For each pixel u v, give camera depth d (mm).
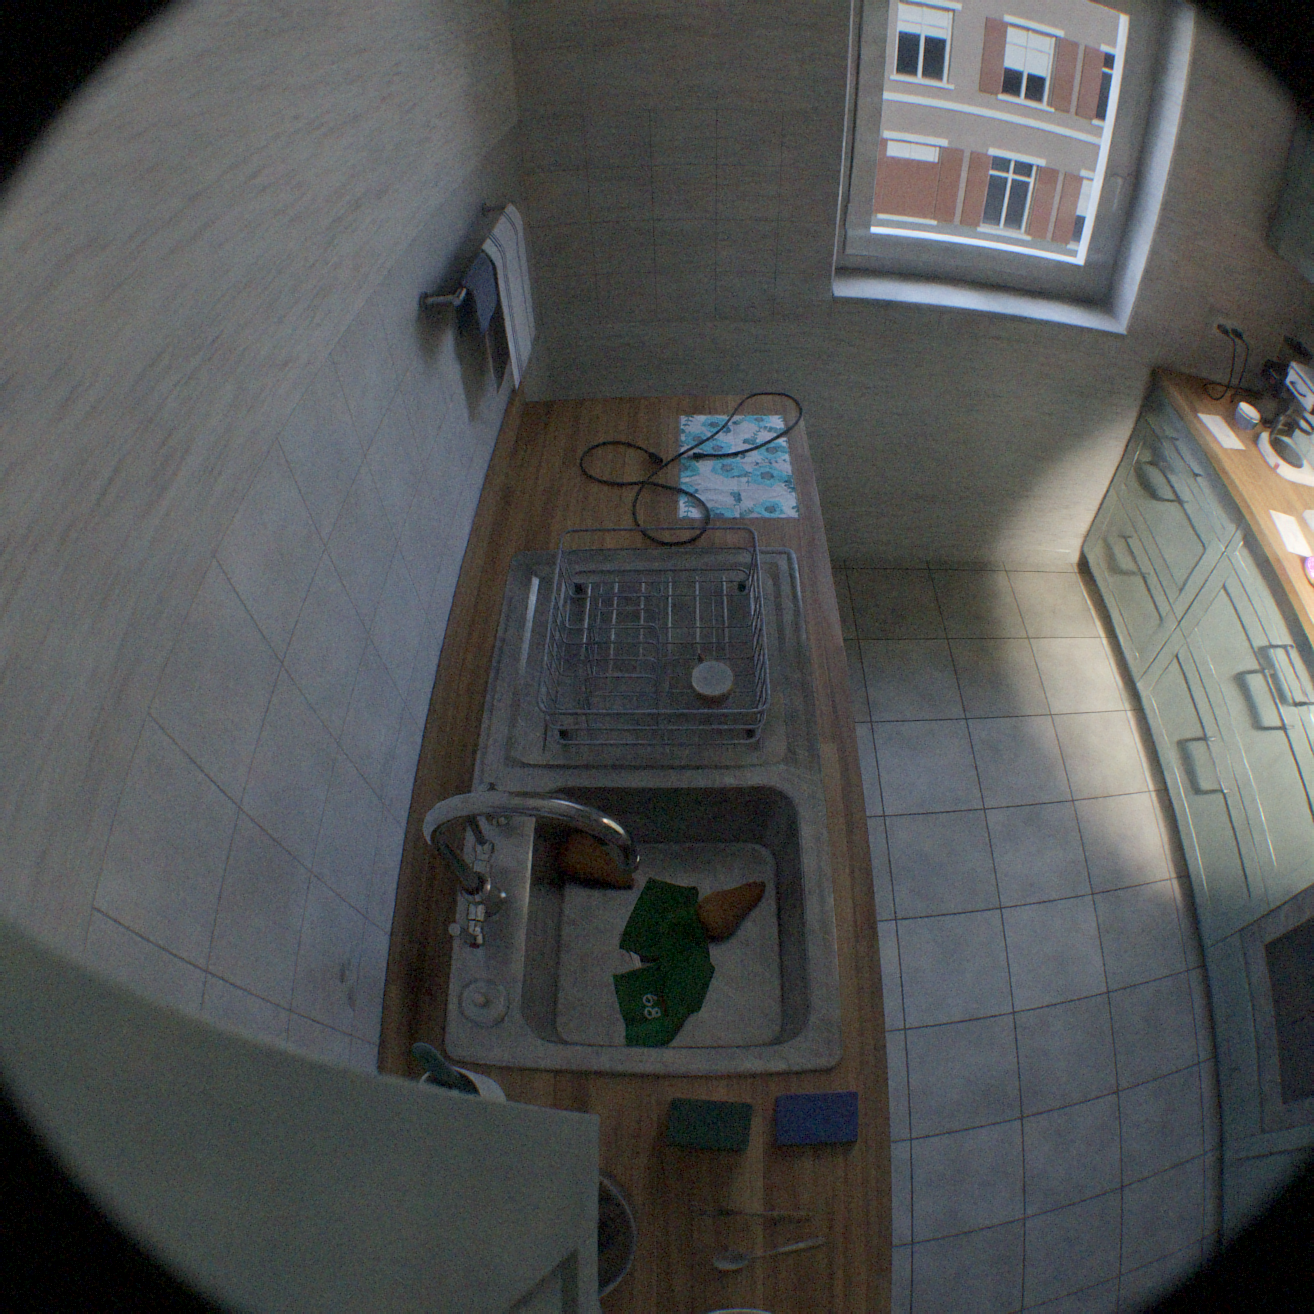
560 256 1673
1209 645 1671
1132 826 1893
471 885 841
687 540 1320
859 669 2264
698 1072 796
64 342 300
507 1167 159
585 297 1773
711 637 1204
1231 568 1551
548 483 1431
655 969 1027
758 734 1065
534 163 1461
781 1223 668
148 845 408
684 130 1405
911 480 2260
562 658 1151
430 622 1071
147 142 317
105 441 362
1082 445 2098
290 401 623
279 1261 53
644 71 1278
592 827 685
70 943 301
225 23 340
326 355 688
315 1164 70
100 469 360
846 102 1327
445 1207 111
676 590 1265
